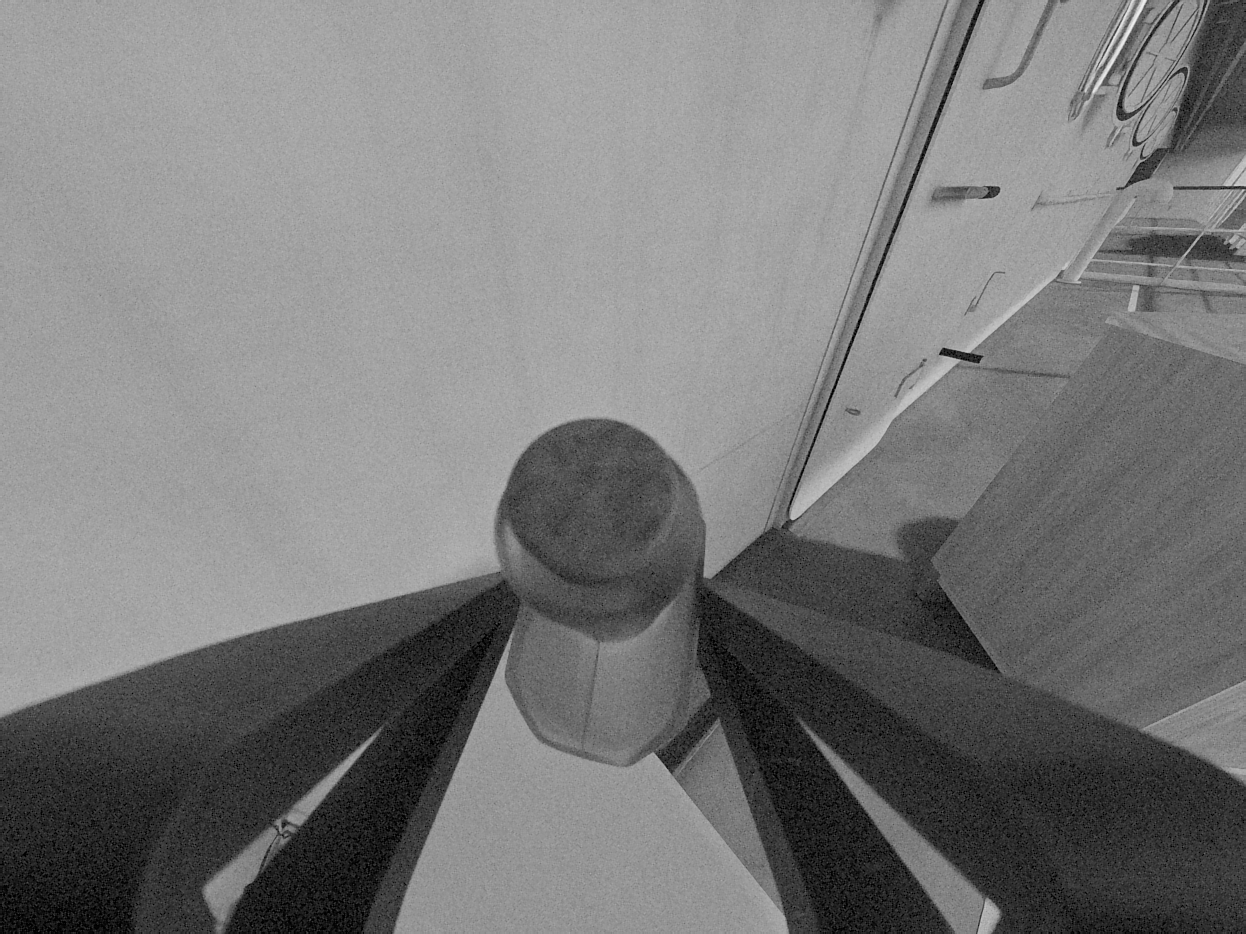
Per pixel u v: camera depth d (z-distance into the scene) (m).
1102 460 0.723
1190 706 0.587
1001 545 0.913
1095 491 0.731
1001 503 0.921
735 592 0.079
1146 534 0.652
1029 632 0.834
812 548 1.339
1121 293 4.591
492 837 0.304
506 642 0.089
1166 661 0.616
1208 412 0.590
